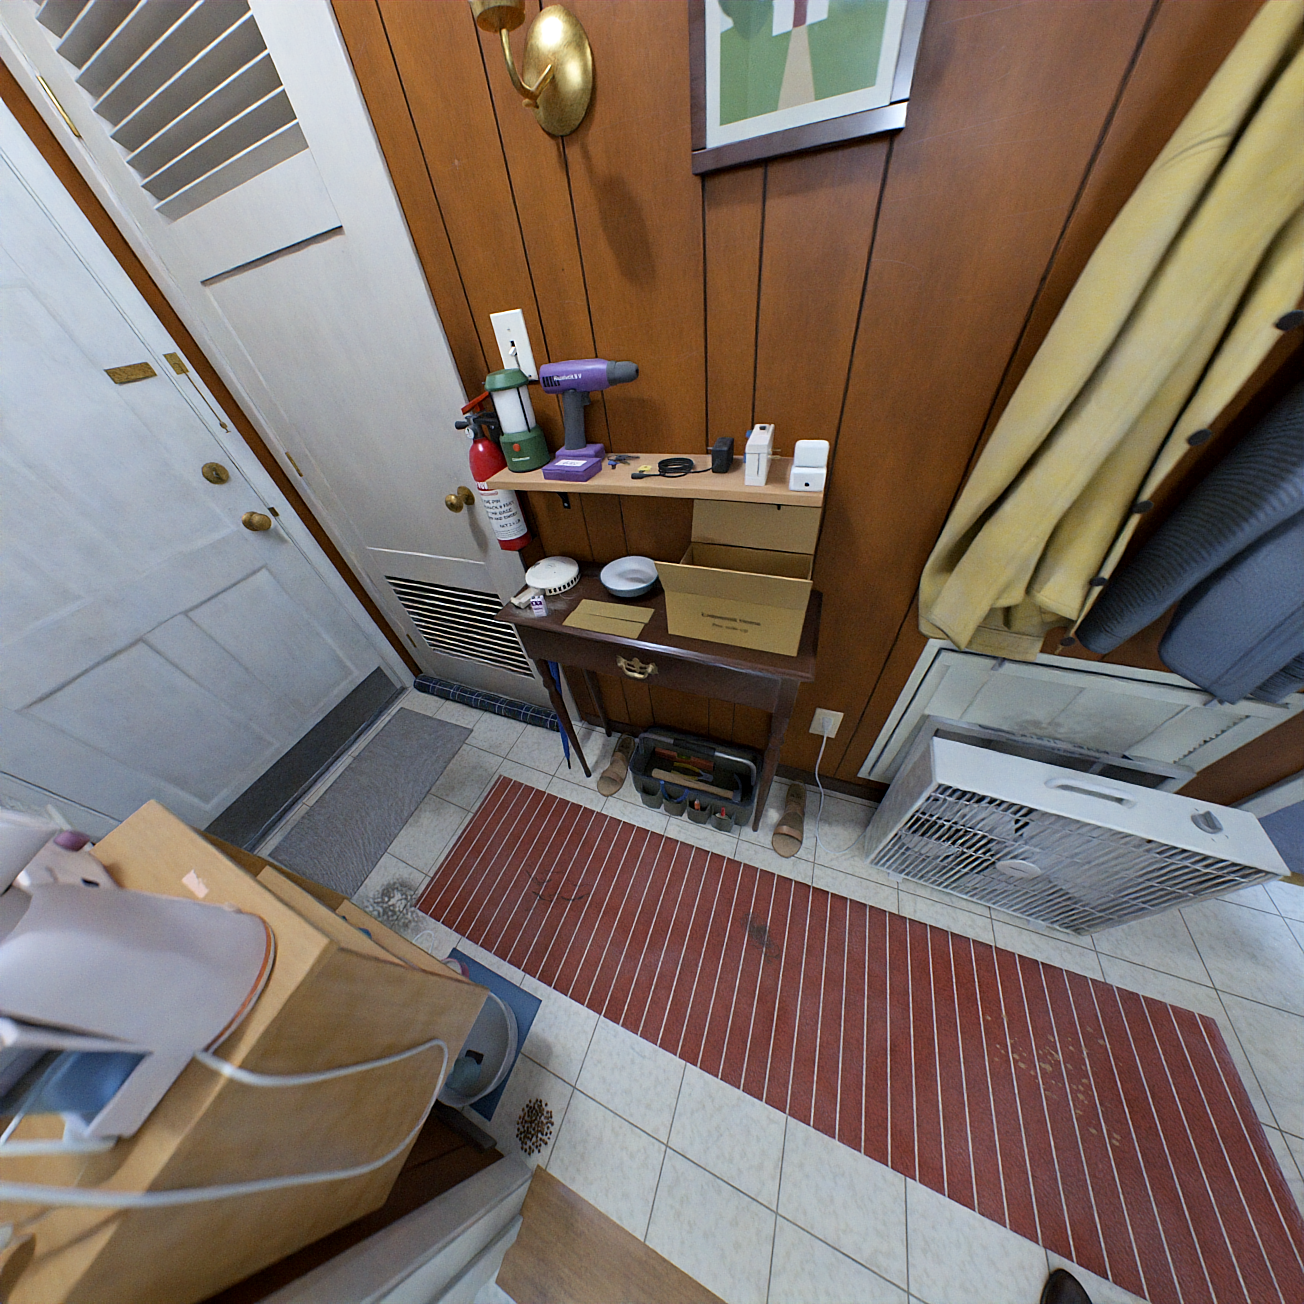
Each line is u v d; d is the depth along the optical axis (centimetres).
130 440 95.0
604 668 88.8
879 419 59.0
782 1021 89.3
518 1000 98.2
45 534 85.3
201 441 107.2
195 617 113.5
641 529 89.8
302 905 58.4
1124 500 42.0
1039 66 34.4
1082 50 33.1
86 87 68.0
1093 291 34.4
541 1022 94.5
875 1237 66.0
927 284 47.3
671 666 79.6
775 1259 65.7
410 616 161.7
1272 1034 76.2
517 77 40.6
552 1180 75.4
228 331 95.0
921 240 45.0
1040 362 40.7
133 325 91.4
